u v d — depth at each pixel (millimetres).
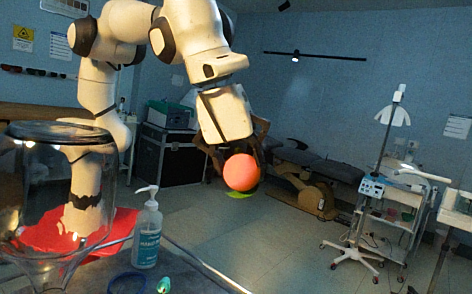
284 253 2524
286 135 4388
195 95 3639
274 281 2103
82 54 788
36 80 2796
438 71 3202
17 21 2577
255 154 529
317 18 4027
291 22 4271
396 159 2826
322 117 4035
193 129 3719
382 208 2904
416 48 3321
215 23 475
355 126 3766
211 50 472
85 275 641
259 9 4426
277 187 4436
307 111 4168
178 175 3568
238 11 4744
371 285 2271
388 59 3501
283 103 4401
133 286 634
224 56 462
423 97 3295
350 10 3741
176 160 3484
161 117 3386
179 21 467
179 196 3378
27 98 2774
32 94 2798
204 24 463
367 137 3680
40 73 2794
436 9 3199
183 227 2661
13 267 1780
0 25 2496
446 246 1881
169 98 3973
